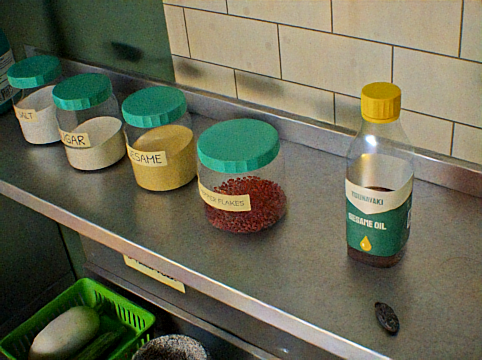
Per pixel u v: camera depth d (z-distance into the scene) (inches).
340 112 31.65
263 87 33.86
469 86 26.75
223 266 26.62
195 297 48.88
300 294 24.91
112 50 39.81
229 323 47.88
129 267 52.79
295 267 26.17
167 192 31.26
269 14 31.16
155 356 47.58
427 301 23.92
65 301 53.68
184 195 30.93
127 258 52.13
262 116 34.20
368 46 28.76
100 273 55.34
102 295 54.25
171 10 34.98
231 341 47.86
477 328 22.59
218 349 49.44
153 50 37.53
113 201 31.07
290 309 24.32
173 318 51.21
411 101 28.88
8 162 34.98
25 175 33.73
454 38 26.05
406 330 22.90
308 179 31.03
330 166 31.74
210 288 26.44
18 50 46.41
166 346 47.64
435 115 28.49
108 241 29.67
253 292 25.24
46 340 49.63
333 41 29.75
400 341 22.52
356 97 30.61
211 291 26.51
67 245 58.04
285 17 30.68
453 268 25.19
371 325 23.27
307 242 27.34
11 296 54.48
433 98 28.11
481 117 27.14
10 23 45.26
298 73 31.98
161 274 50.12
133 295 53.36
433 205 28.51
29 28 44.11
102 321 54.88
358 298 24.43
